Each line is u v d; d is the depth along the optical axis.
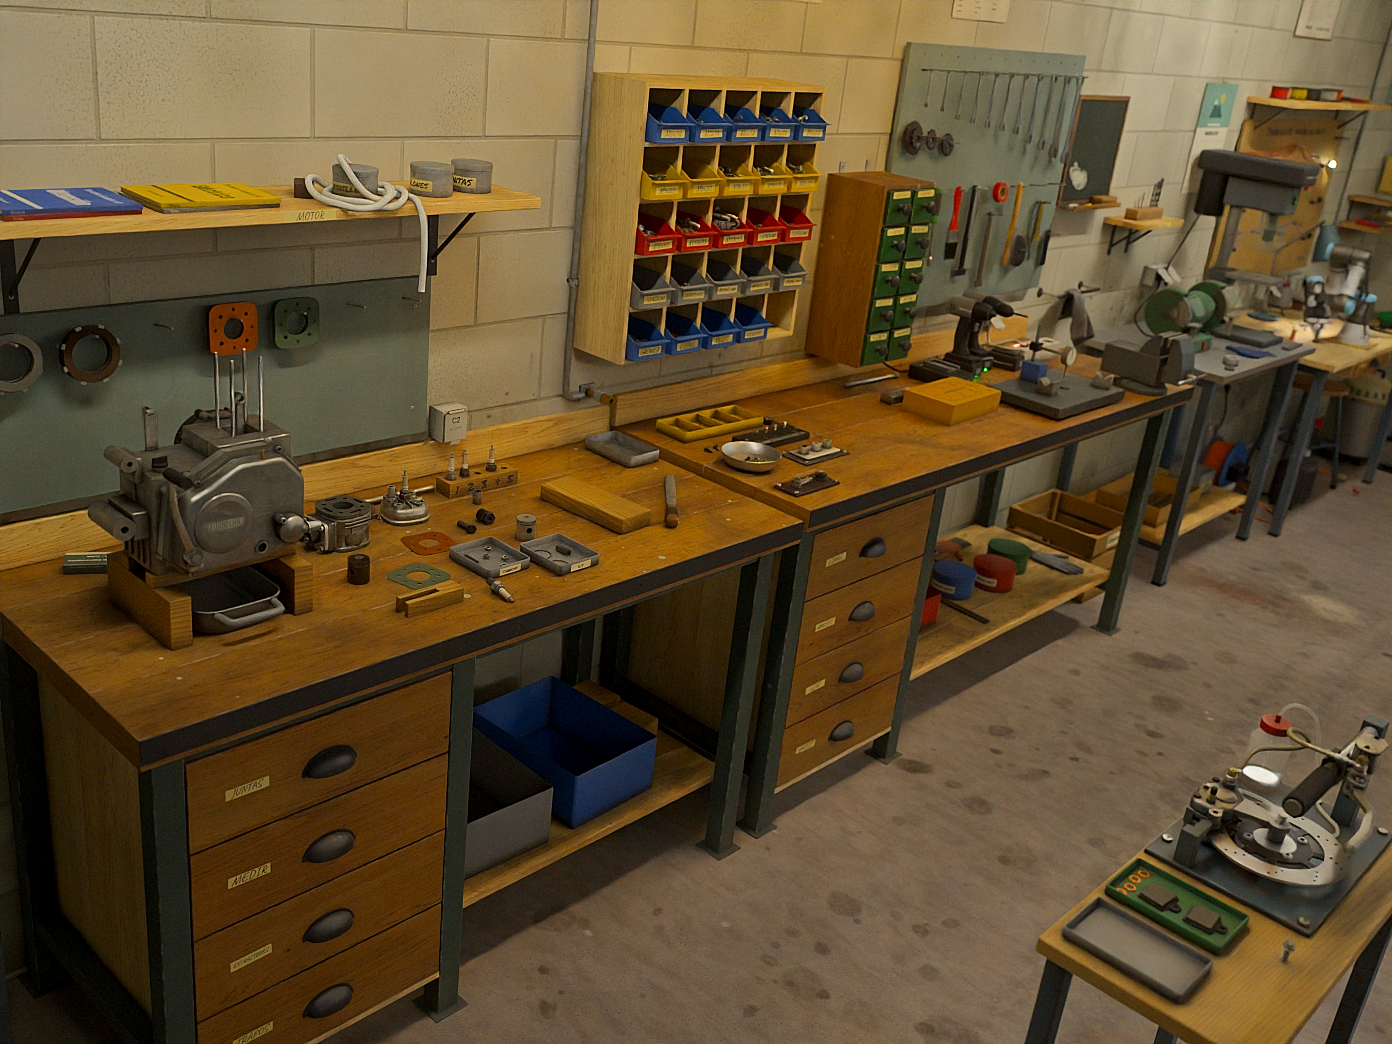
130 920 2.311
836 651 3.320
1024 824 3.507
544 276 3.021
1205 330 5.336
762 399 3.683
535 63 2.803
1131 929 1.768
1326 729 4.175
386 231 2.676
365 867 2.368
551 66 2.836
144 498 2.091
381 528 2.658
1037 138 4.315
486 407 3.027
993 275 4.404
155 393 2.401
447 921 2.582
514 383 3.064
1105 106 4.599
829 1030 2.738
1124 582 4.597
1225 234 5.280
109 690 2.005
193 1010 2.189
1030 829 3.488
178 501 2.064
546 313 3.063
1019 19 4.063
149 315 2.344
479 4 2.655
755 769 3.290
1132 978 1.684
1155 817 3.606
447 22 2.616
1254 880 1.894
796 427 3.415
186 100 2.294
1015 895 3.222
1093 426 3.876
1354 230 6.997
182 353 2.413
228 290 2.470
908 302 3.763
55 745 2.388
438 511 2.768
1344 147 6.474
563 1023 2.676
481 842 2.735
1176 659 4.520
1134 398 4.121
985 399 3.746
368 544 2.577
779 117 3.194
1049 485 5.333
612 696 3.313
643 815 3.045
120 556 2.223
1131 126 4.817
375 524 2.673
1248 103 5.488
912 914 3.113
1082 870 3.346
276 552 2.276
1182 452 6.273
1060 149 4.445
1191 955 1.728
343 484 2.784
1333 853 1.913
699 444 3.277
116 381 2.341
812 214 3.650
